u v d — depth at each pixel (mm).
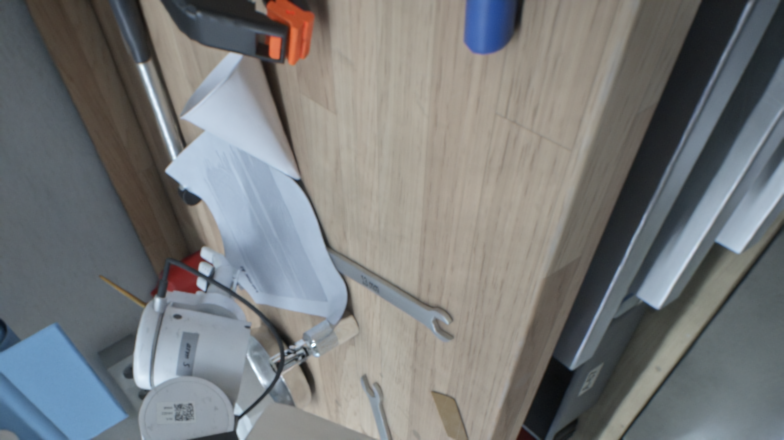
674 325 1033
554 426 1246
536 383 372
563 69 196
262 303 725
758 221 443
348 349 552
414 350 427
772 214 437
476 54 224
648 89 201
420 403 475
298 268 539
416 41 247
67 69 658
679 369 1285
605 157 217
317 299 543
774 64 301
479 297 317
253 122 373
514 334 308
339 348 573
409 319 405
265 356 822
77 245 847
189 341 457
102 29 647
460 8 218
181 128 605
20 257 811
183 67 500
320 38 305
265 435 85
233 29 276
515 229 261
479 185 265
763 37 298
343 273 447
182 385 442
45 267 844
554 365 1394
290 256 539
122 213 851
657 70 195
